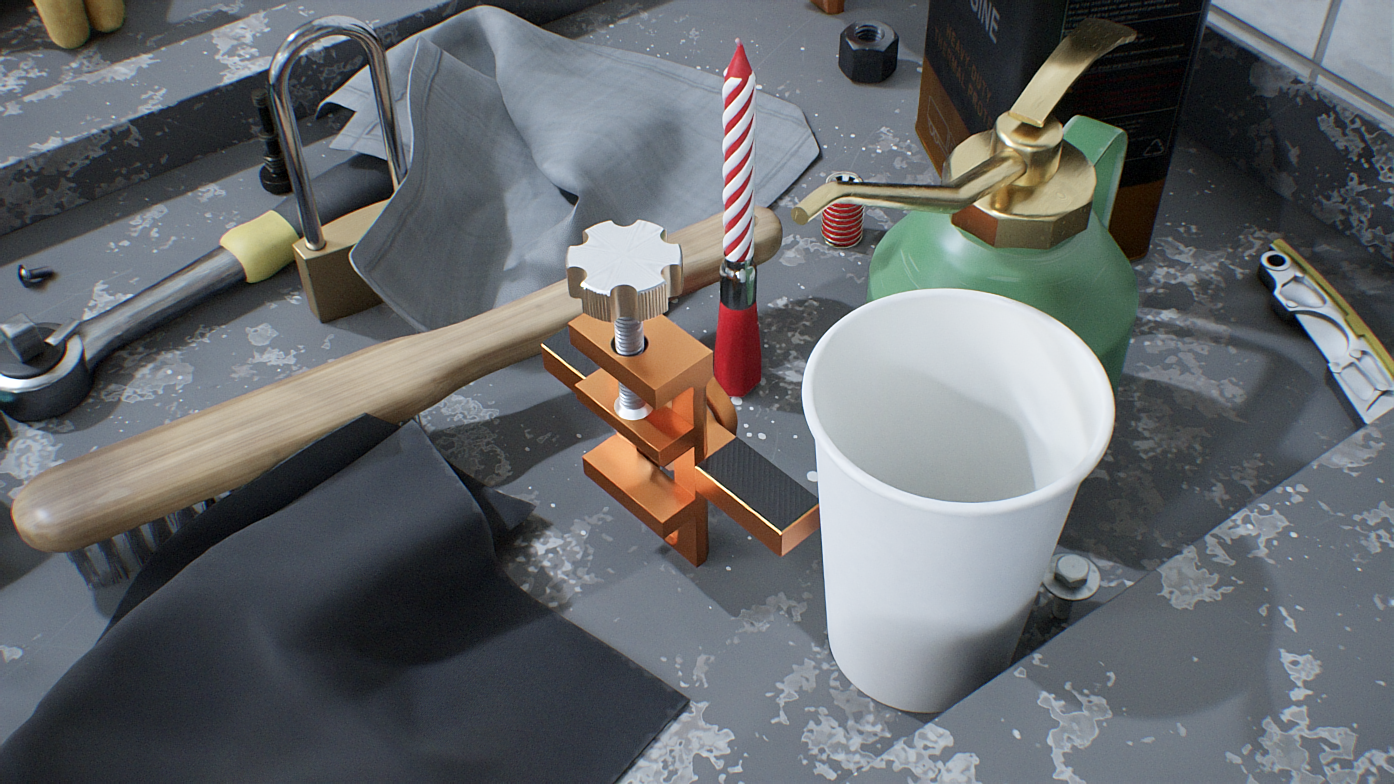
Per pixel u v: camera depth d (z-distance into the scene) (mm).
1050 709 405
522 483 526
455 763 446
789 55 700
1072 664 414
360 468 498
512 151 643
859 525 405
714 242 551
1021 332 431
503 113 650
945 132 623
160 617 461
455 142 617
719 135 657
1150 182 575
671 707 464
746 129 474
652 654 479
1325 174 607
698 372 438
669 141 644
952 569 403
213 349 571
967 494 478
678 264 414
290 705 456
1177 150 651
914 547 398
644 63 692
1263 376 560
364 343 573
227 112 644
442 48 670
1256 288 592
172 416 548
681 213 621
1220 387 556
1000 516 385
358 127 613
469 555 480
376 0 677
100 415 549
